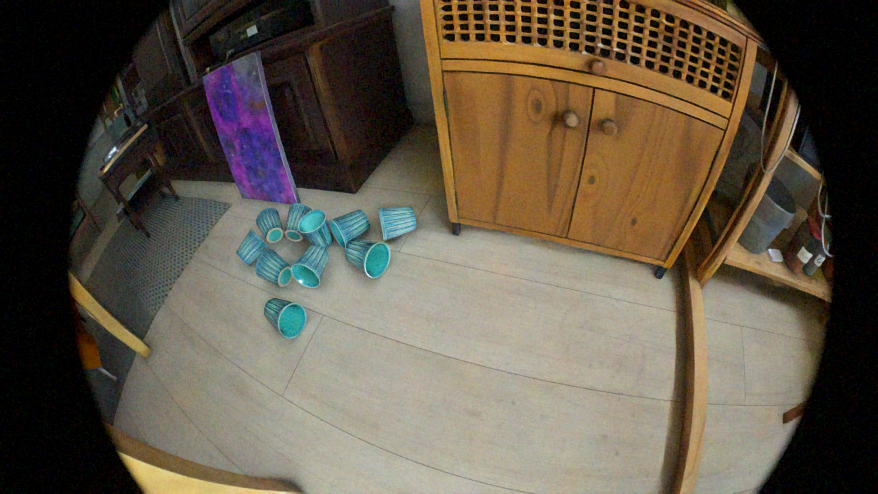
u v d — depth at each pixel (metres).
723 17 0.209
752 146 0.752
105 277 1.021
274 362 0.694
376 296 0.797
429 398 0.625
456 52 0.485
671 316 0.666
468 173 0.709
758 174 0.388
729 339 0.586
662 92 0.400
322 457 0.546
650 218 0.609
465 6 0.415
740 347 0.562
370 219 0.976
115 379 0.586
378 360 0.688
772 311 0.591
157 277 0.936
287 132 0.942
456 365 0.667
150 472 0.157
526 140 0.591
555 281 0.774
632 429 0.520
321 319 0.766
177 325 0.780
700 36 0.275
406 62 1.118
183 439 0.531
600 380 0.603
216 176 1.298
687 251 0.730
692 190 0.506
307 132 0.912
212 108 0.853
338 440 0.572
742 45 0.228
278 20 0.721
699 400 0.481
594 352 0.646
